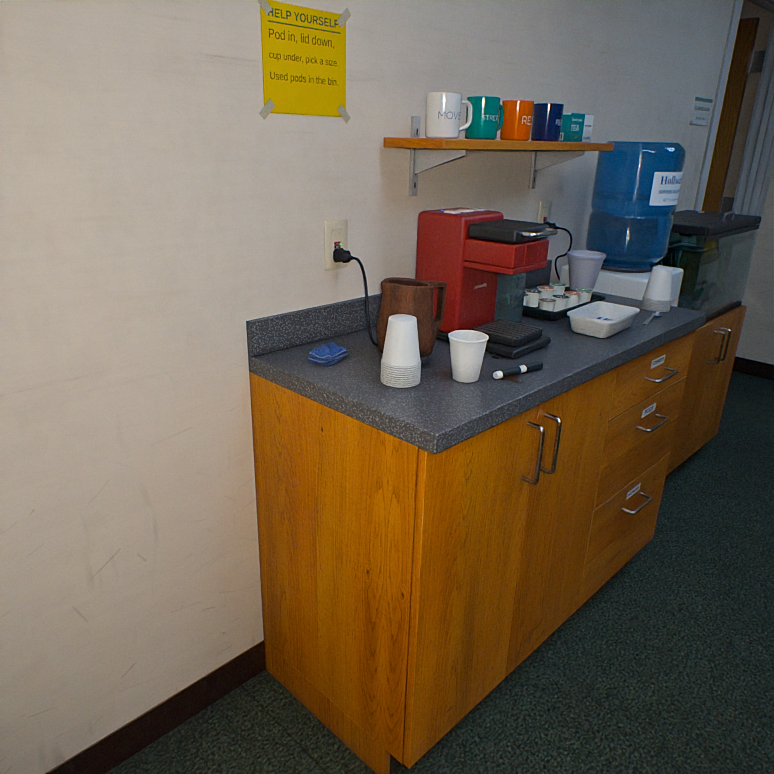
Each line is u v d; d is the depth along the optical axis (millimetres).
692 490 2700
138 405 1263
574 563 1729
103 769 1438
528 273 2120
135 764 1469
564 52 1957
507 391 1252
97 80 1052
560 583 1696
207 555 1493
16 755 1281
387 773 1447
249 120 1267
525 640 1631
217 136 1228
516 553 1453
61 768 1358
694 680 1740
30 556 1190
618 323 1622
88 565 1281
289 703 1638
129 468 1287
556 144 1705
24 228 1035
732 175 3892
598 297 1928
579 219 2298
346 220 1510
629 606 2012
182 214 1221
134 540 1341
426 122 1469
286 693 1667
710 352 2578
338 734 1542
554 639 1871
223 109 1222
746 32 3551
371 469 1205
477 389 1259
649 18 2265
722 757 1522
